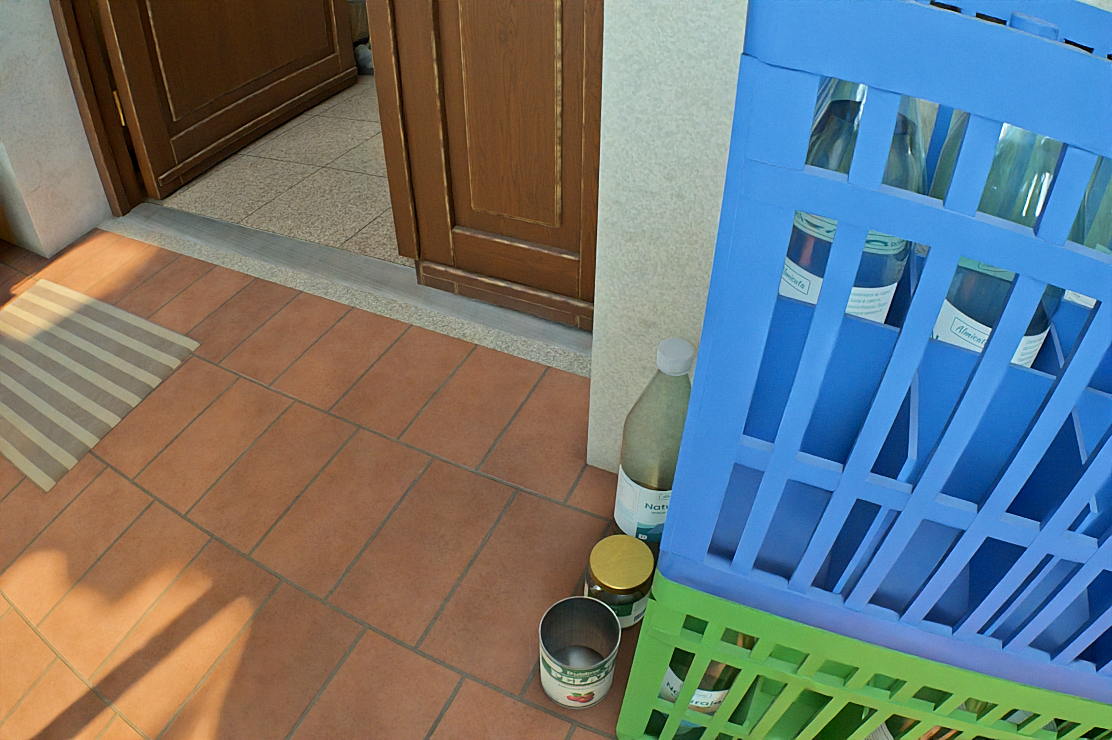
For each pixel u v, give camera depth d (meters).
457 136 0.963
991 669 0.302
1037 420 0.214
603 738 0.586
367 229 1.347
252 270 1.237
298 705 0.604
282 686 0.619
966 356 0.314
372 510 0.805
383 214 1.396
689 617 0.574
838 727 0.511
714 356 0.268
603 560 0.643
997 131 0.167
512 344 1.052
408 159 1.003
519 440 0.897
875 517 0.288
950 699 0.336
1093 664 0.273
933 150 0.427
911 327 0.219
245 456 0.870
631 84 0.539
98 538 0.748
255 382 0.987
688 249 0.613
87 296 1.184
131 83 1.307
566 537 0.776
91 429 0.895
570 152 0.900
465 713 0.607
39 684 0.579
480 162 0.966
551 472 0.854
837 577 0.331
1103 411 0.288
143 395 0.959
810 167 0.208
